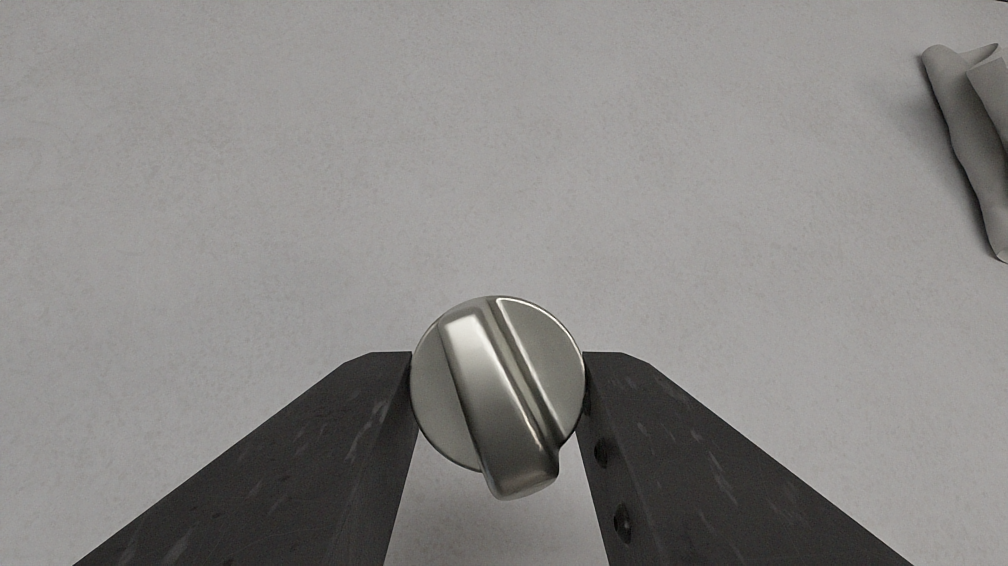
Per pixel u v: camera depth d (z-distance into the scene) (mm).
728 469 65
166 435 165
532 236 212
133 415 166
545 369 93
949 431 204
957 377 214
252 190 202
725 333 207
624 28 267
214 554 51
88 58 215
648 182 231
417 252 202
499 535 167
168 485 160
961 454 201
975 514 192
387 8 249
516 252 208
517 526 169
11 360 167
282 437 71
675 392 84
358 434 71
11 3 221
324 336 184
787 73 271
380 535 72
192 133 208
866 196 245
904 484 193
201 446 165
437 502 168
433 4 255
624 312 204
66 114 204
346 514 56
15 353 168
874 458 195
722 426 75
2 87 205
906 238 239
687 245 221
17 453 158
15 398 163
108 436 163
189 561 50
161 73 217
